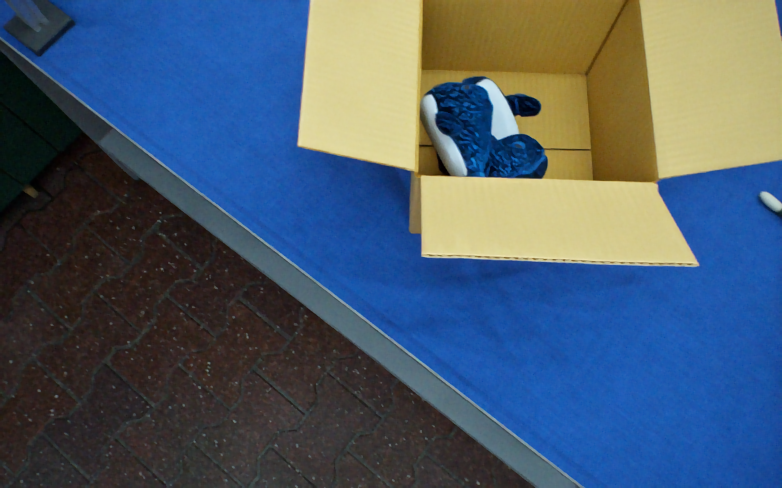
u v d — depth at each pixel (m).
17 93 1.205
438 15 0.596
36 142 1.326
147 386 1.320
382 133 0.483
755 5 0.484
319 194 0.644
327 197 0.643
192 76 0.688
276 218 0.636
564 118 0.665
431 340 0.597
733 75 0.477
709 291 0.612
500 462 1.273
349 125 0.473
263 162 0.656
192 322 1.363
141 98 0.679
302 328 1.359
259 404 1.308
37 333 1.355
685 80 0.495
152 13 0.714
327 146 0.461
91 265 1.403
